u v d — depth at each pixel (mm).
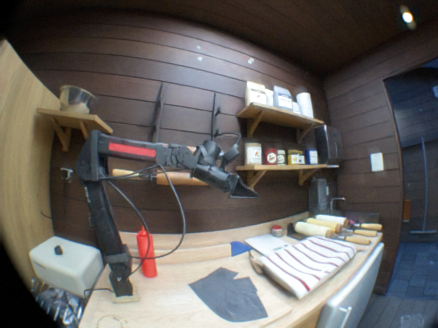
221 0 785
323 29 984
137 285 244
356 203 1110
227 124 896
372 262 388
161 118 712
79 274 149
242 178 867
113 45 610
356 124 1231
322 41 1115
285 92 969
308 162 1009
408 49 721
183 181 608
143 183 603
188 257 460
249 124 946
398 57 824
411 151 1411
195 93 835
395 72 872
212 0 778
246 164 789
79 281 131
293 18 925
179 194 678
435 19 379
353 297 286
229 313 211
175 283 313
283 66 1299
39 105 238
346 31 950
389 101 956
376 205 937
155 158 340
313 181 1104
